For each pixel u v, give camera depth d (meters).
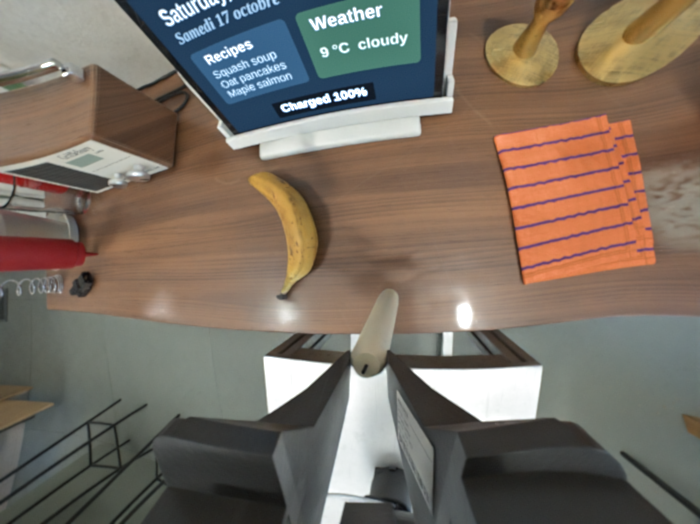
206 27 0.161
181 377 1.352
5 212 0.344
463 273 0.258
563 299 0.230
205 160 0.337
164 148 0.323
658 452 0.806
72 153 0.246
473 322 0.254
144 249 0.365
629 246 0.210
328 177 0.293
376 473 0.308
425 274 0.267
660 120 0.209
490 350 0.401
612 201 0.214
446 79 0.220
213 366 1.290
